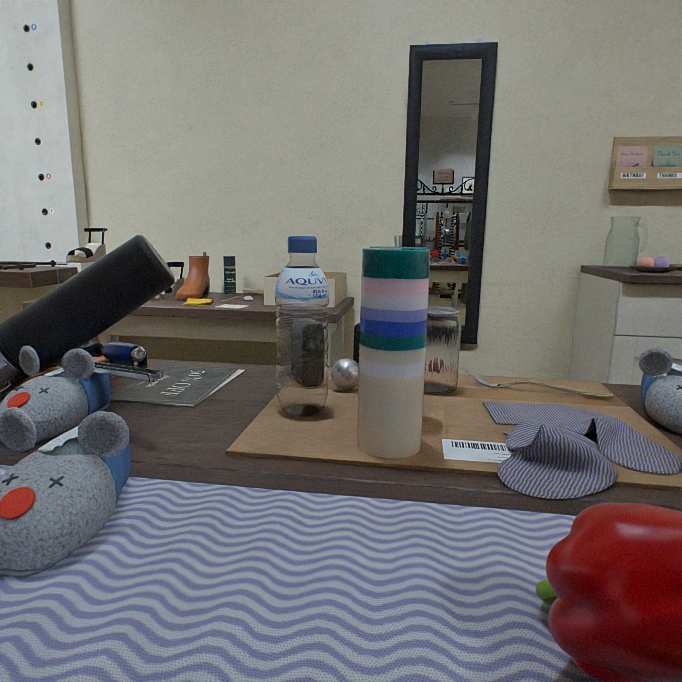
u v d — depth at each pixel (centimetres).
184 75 222.7
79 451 42.9
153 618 29.4
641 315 171.8
